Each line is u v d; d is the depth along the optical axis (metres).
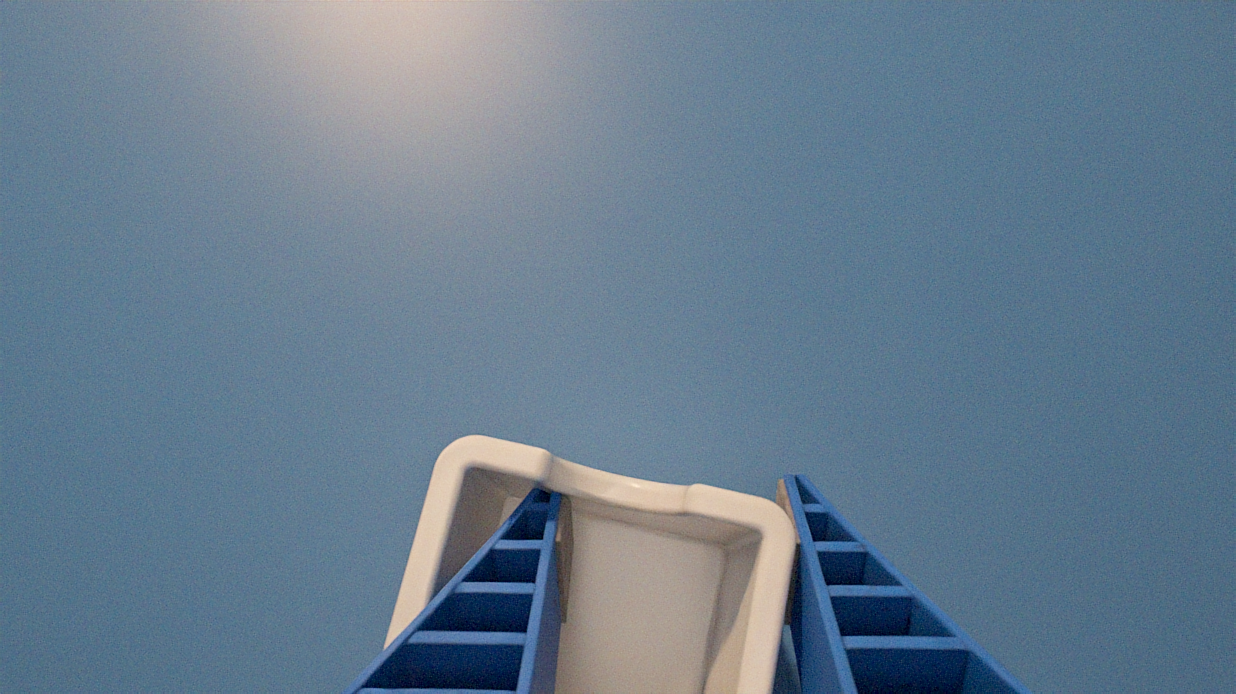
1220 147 0.208
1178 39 0.216
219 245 0.206
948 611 0.179
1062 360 0.194
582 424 0.192
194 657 0.180
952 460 0.188
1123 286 0.198
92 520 0.189
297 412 0.194
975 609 0.179
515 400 0.194
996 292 0.199
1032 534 0.183
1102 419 0.190
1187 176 0.206
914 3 0.221
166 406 0.195
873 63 0.216
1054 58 0.216
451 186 0.209
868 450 0.189
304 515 0.188
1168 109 0.211
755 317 0.198
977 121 0.211
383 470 0.190
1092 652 0.176
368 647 0.180
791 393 0.193
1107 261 0.200
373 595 0.183
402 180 0.210
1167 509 0.184
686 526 0.158
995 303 0.198
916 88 0.214
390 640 0.132
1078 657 0.176
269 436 0.193
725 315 0.199
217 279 0.204
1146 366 0.193
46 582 0.185
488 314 0.200
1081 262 0.200
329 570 0.184
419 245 0.205
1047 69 0.215
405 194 0.209
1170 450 0.188
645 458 0.190
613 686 0.174
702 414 0.192
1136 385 0.192
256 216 0.208
